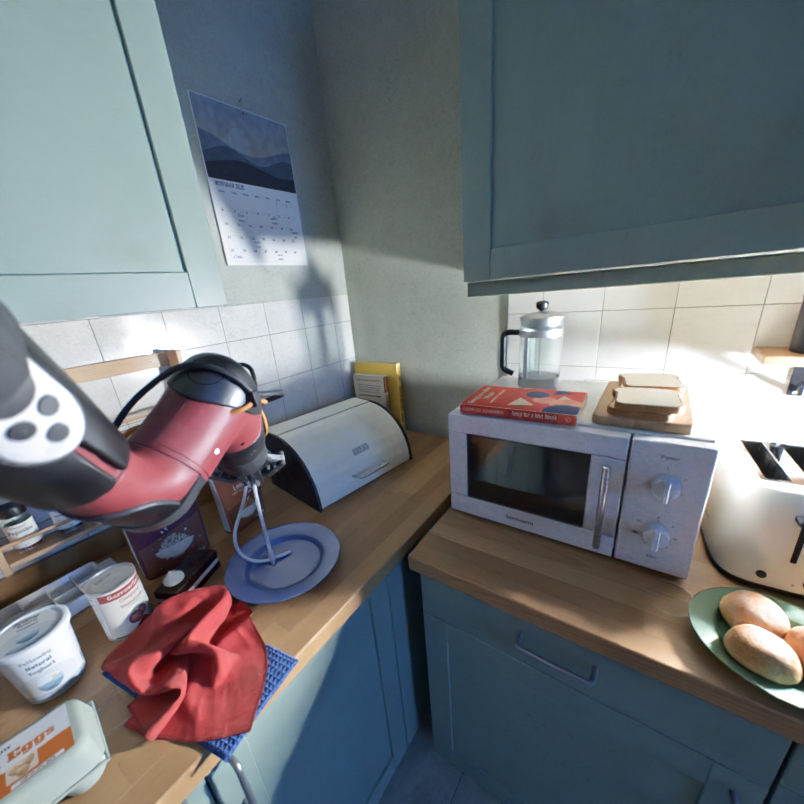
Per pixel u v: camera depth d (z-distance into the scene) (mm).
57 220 497
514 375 1116
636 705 600
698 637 538
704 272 578
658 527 605
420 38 965
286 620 633
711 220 539
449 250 1111
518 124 646
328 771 760
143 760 454
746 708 461
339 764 791
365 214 1242
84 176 513
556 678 683
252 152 1016
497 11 610
